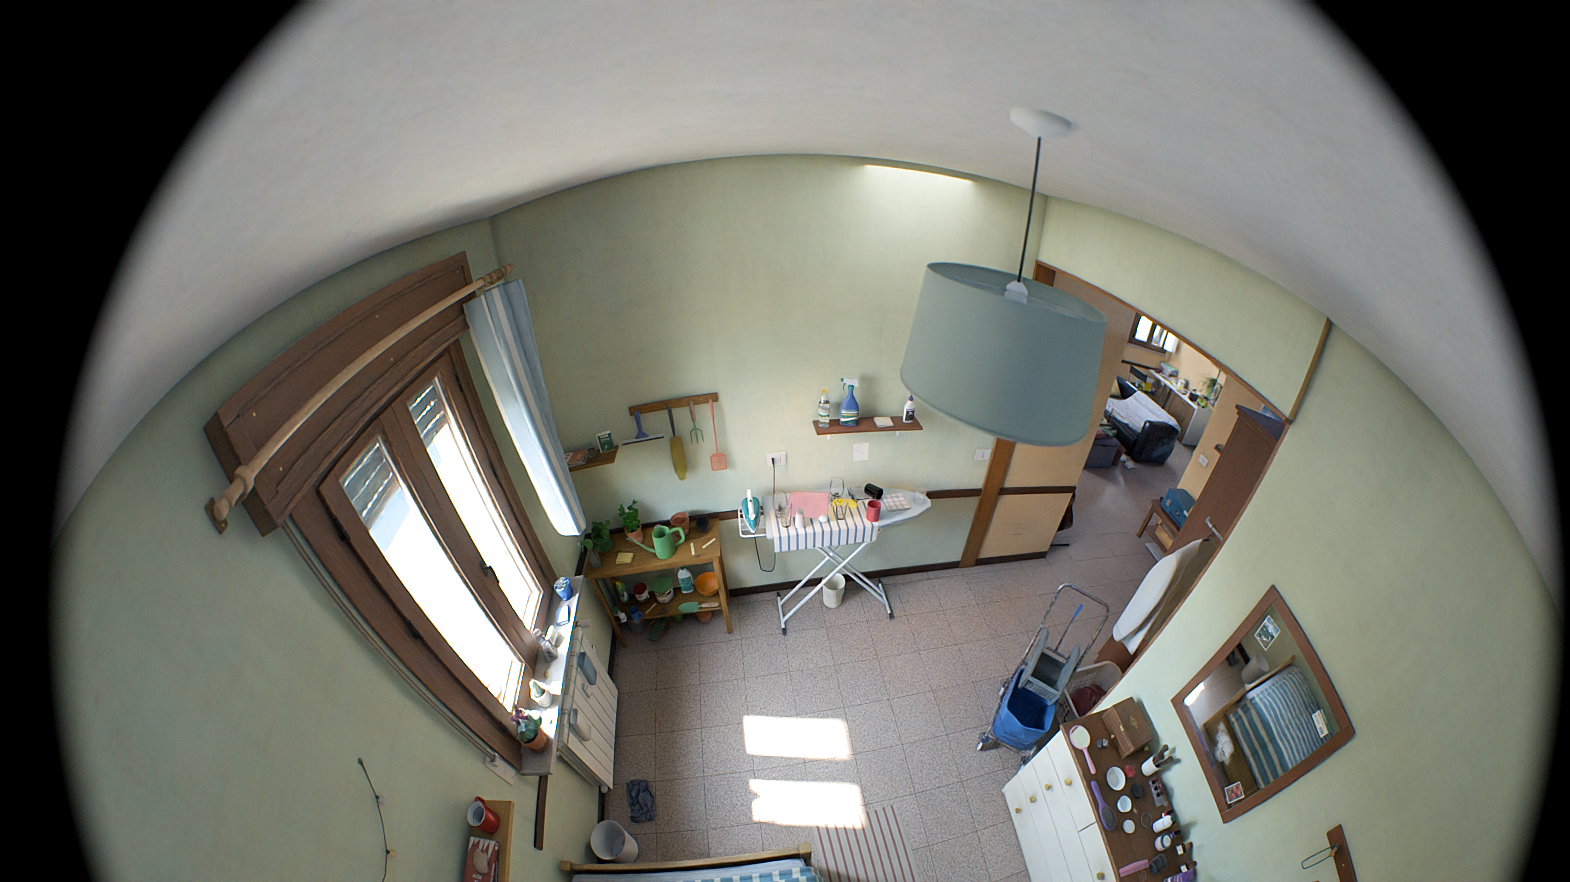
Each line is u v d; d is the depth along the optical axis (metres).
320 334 0.456
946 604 3.324
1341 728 0.624
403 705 0.917
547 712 1.701
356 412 0.650
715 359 2.053
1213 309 0.893
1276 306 0.624
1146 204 0.674
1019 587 3.439
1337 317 0.371
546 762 1.560
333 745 0.609
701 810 2.378
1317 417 0.634
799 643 3.107
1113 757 1.641
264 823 0.330
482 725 1.317
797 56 0.269
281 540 0.486
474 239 1.123
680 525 2.601
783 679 2.928
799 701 2.828
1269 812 0.909
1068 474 2.981
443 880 0.895
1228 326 0.857
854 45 0.232
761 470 2.613
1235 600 1.137
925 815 2.356
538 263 1.449
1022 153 0.663
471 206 0.745
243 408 0.279
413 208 0.427
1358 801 0.507
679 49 0.216
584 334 1.785
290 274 0.243
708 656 3.036
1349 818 0.530
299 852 0.406
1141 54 0.088
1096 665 2.637
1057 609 3.295
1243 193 0.218
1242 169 0.160
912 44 0.213
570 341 1.789
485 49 0.092
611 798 2.389
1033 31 0.127
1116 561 3.670
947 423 2.552
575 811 1.978
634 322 1.812
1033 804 2.030
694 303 1.813
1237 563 1.111
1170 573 1.634
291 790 0.437
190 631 0.211
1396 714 0.404
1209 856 1.186
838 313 1.971
